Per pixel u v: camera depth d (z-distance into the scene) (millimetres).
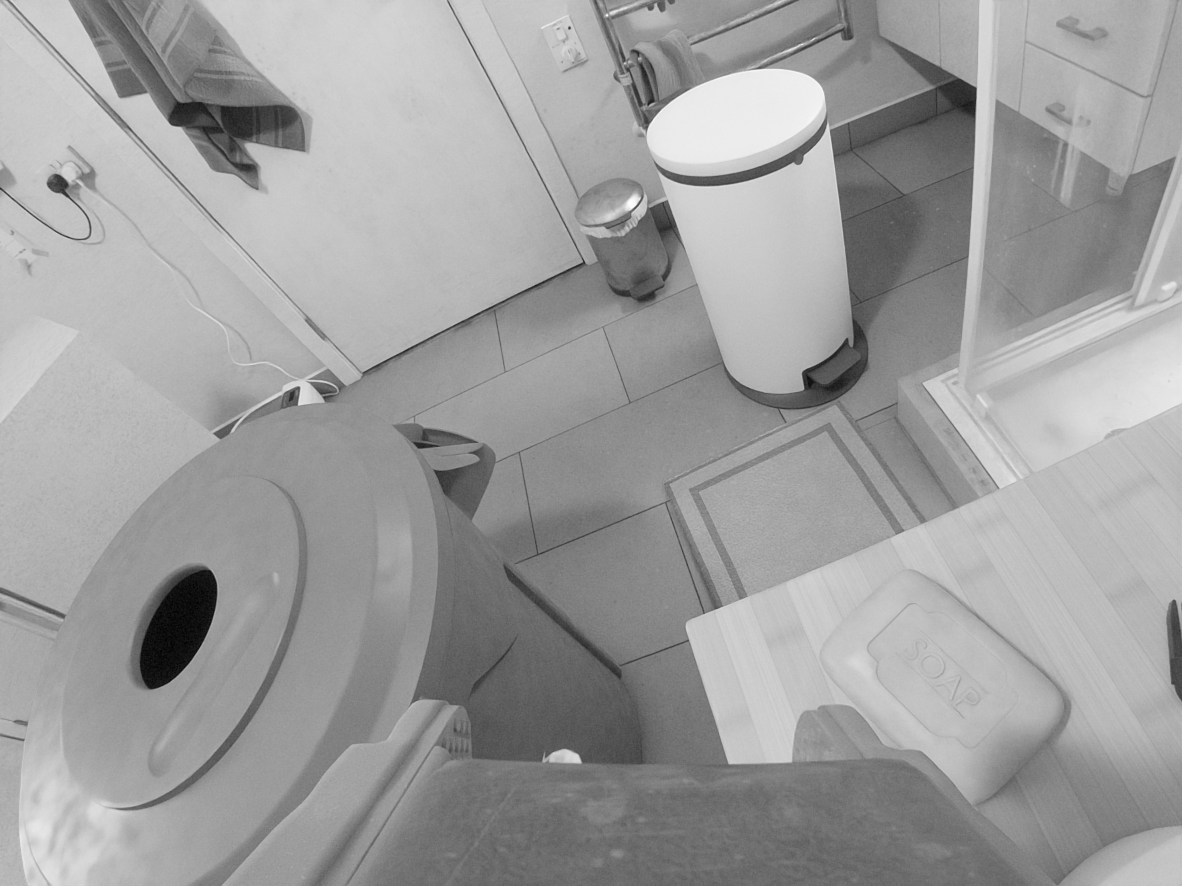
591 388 1583
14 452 814
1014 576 264
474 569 609
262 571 534
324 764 423
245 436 690
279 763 426
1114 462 271
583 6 1332
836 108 1647
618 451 1437
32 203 1333
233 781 431
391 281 1785
